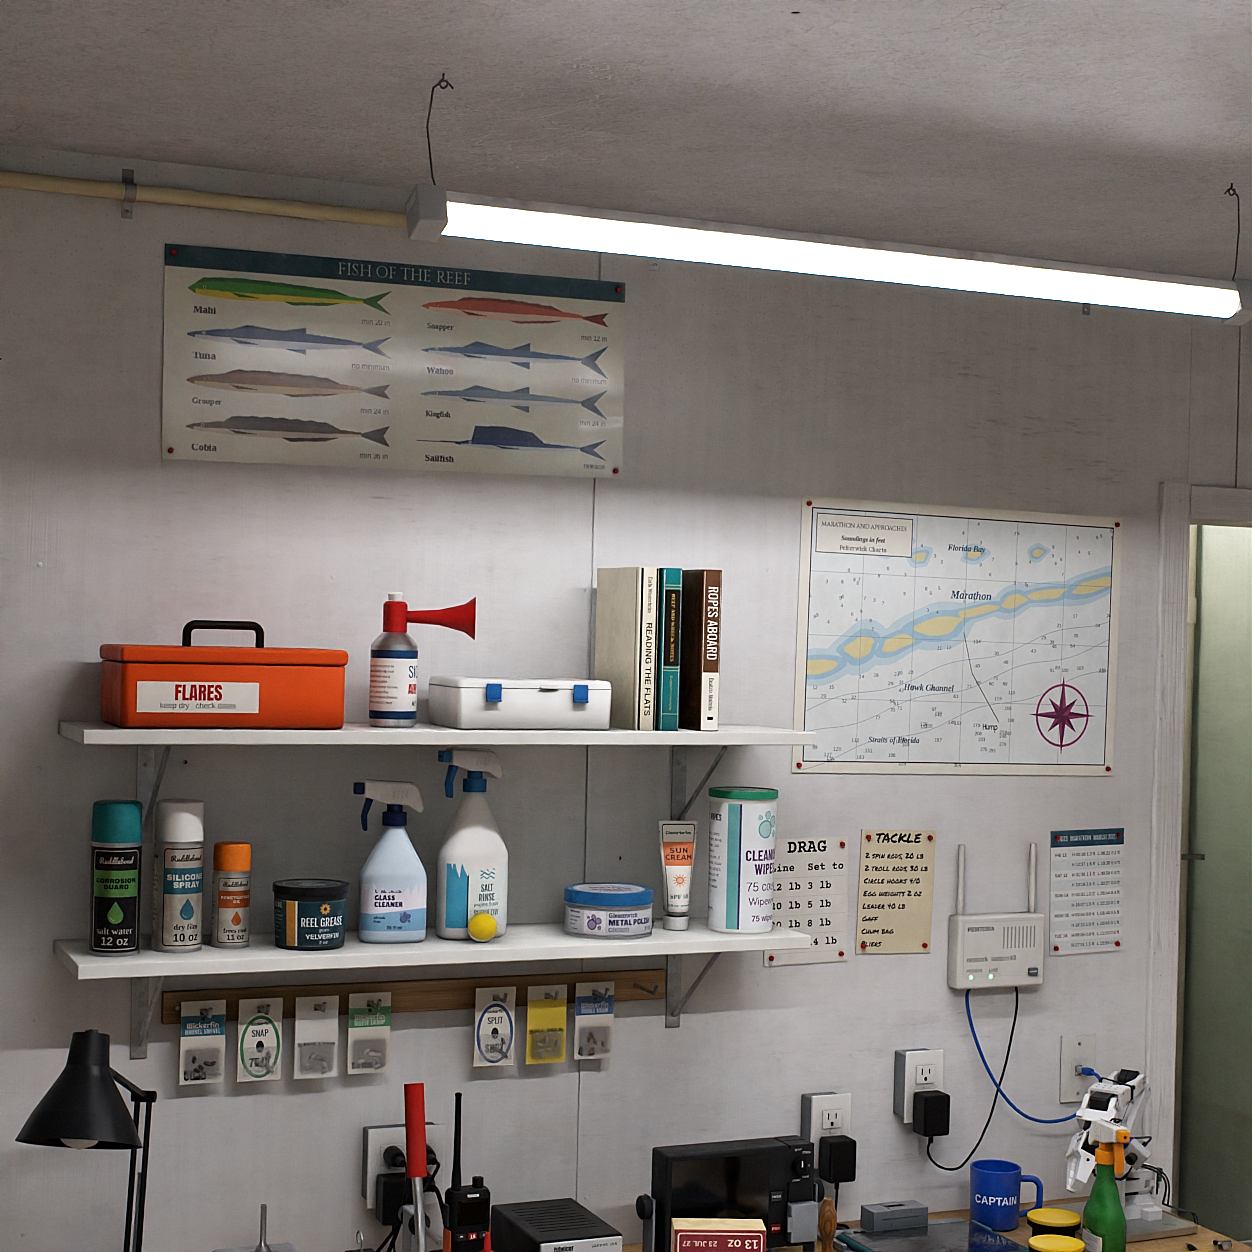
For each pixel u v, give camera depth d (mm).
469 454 3054
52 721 2824
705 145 2695
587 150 2741
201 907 2769
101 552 2847
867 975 3336
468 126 2624
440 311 3033
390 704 2857
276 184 2937
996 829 3430
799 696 3277
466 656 3059
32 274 2805
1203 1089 5798
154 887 2755
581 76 2371
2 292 2790
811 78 2354
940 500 3378
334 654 2772
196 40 2262
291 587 2953
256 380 2927
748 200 3034
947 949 3395
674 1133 3204
